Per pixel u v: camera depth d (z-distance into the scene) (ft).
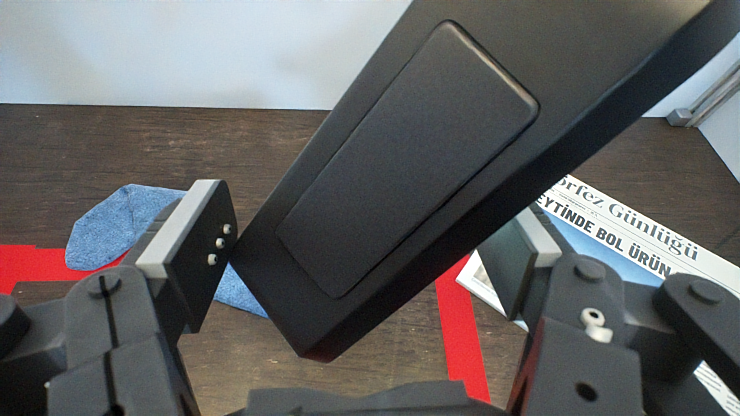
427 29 0.217
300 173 0.280
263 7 1.149
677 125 1.620
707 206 1.386
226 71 1.339
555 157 0.210
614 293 0.212
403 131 0.231
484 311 1.095
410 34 0.222
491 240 0.319
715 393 0.991
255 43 1.251
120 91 1.389
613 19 0.180
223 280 1.060
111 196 1.153
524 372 0.194
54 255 1.091
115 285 0.205
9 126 1.348
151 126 1.399
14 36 1.187
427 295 1.109
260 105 1.482
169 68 1.316
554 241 0.278
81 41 1.213
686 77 0.185
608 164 1.468
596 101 0.191
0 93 1.369
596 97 0.190
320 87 1.421
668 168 1.481
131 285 0.211
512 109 0.201
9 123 1.356
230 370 0.956
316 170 0.274
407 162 0.234
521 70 0.201
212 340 0.994
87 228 1.104
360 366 0.985
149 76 1.340
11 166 1.253
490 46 0.205
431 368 0.996
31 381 0.200
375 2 1.154
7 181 1.219
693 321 0.197
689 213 1.361
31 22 1.151
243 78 1.368
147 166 1.295
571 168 0.216
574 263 0.233
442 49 0.209
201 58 1.289
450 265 0.263
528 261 0.251
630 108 0.194
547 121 0.202
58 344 0.196
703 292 0.207
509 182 0.219
